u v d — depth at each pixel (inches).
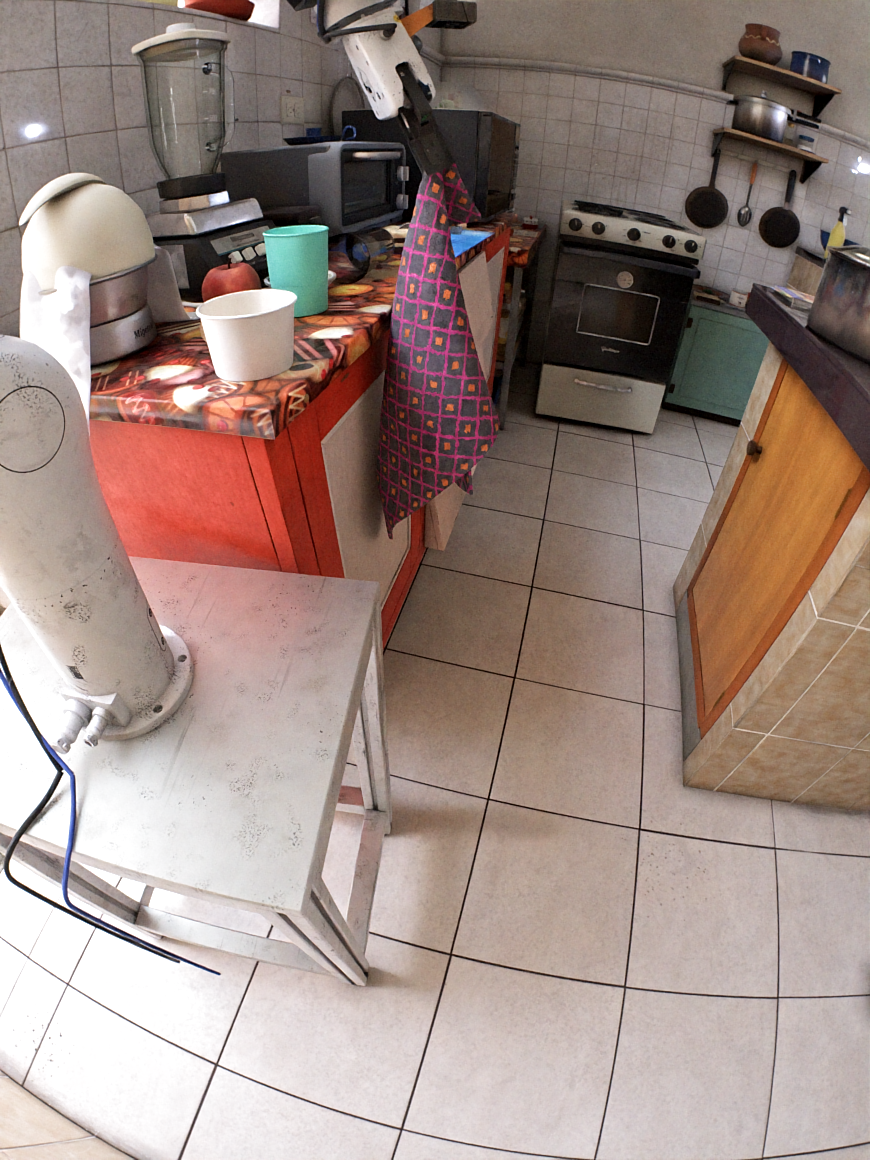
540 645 52.30
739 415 88.09
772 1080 23.66
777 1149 19.64
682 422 90.36
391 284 27.43
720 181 71.81
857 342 23.23
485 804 40.41
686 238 60.61
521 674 49.72
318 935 15.04
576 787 41.53
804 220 70.93
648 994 29.56
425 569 59.52
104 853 13.05
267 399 16.33
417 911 34.21
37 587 11.71
